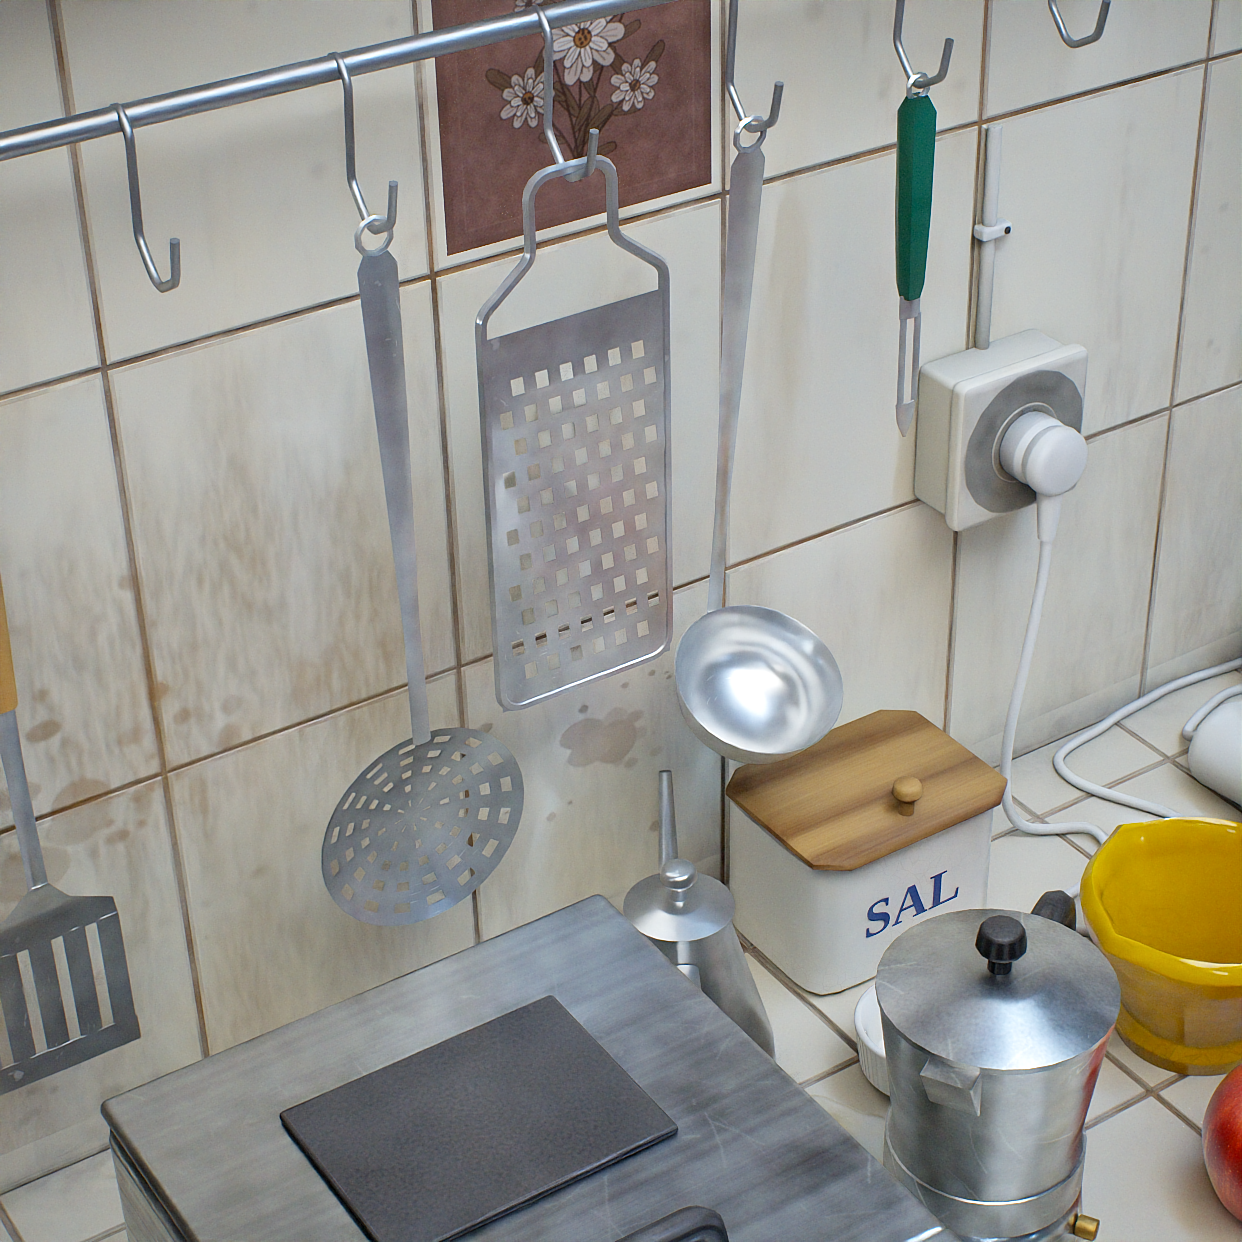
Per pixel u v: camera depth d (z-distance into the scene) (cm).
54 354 98.7
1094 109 124.7
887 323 123.4
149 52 95.2
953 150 120.6
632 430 108.3
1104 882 122.6
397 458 101.5
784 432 122.9
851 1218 87.2
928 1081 97.8
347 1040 95.6
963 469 125.0
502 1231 87.1
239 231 100.9
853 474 126.9
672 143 111.0
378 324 98.3
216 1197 88.7
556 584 109.7
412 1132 90.8
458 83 103.5
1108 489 138.7
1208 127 130.0
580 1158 89.5
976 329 126.4
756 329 118.8
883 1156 107.2
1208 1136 111.2
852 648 132.8
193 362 102.5
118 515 103.8
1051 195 125.8
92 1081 117.1
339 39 99.5
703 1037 95.3
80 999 106.6
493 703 120.4
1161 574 144.9
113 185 96.9
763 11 110.5
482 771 113.1
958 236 123.4
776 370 120.7
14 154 88.7
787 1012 126.2
